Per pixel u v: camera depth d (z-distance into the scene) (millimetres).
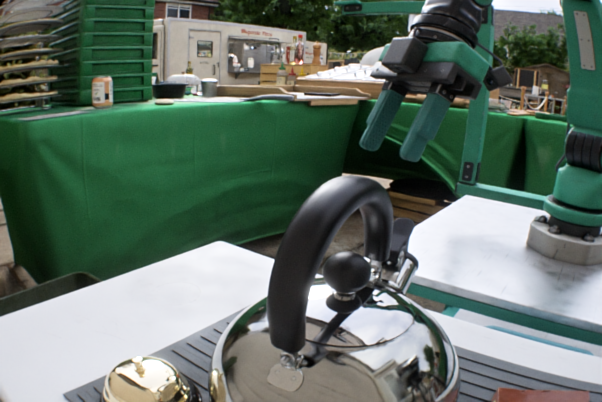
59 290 908
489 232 802
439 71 363
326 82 2309
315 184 1999
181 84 1752
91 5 1255
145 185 1320
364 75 2339
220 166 1529
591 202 637
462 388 340
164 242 1466
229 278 551
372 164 3047
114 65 1422
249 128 1567
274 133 1676
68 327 410
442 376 248
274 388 232
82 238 1219
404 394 228
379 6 824
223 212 1625
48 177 1068
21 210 1199
